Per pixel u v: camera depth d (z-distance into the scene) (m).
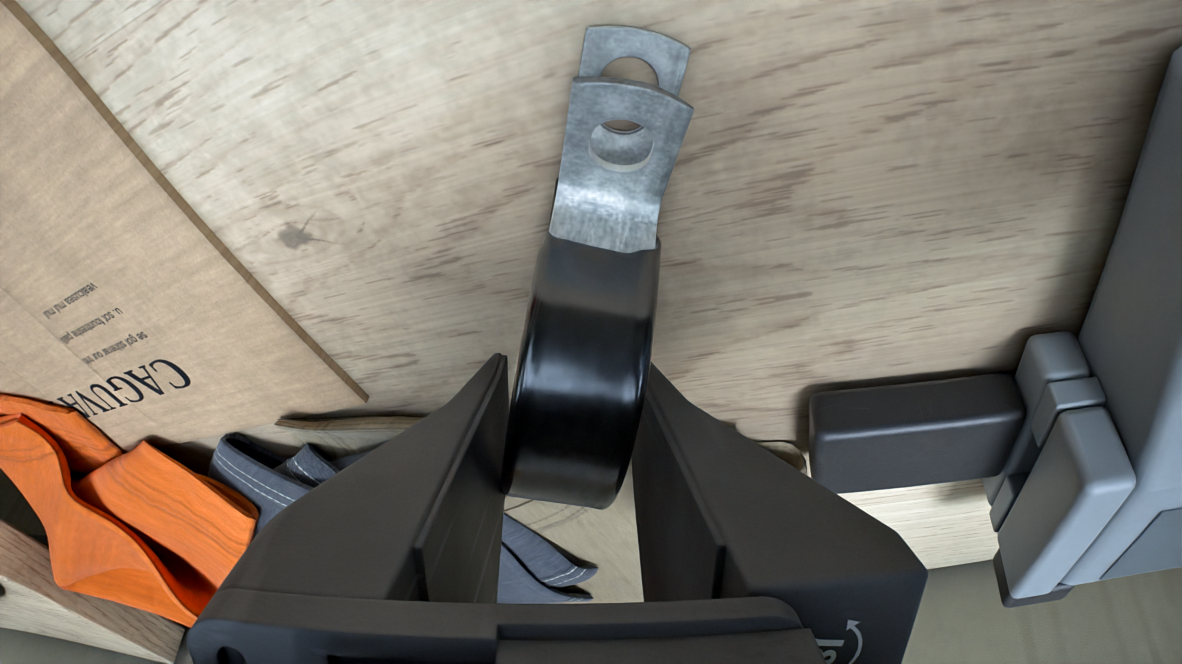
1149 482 0.121
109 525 0.236
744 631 0.058
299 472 0.219
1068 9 0.096
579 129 0.104
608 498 0.116
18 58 0.113
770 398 0.188
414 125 0.130
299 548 0.066
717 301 0.161
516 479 0.114
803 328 0.166
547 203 0.143
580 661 0.054
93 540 0.260
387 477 0.082
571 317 0.106
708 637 0.057
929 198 0.132
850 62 0.112
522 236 0.151
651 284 0.111
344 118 0.129
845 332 0.165
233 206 0.149
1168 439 0.113
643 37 0.110
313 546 0.066
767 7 0.106
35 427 0.229
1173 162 0.098
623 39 0.111
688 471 0.086
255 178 0.142
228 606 0.055
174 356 0.193
